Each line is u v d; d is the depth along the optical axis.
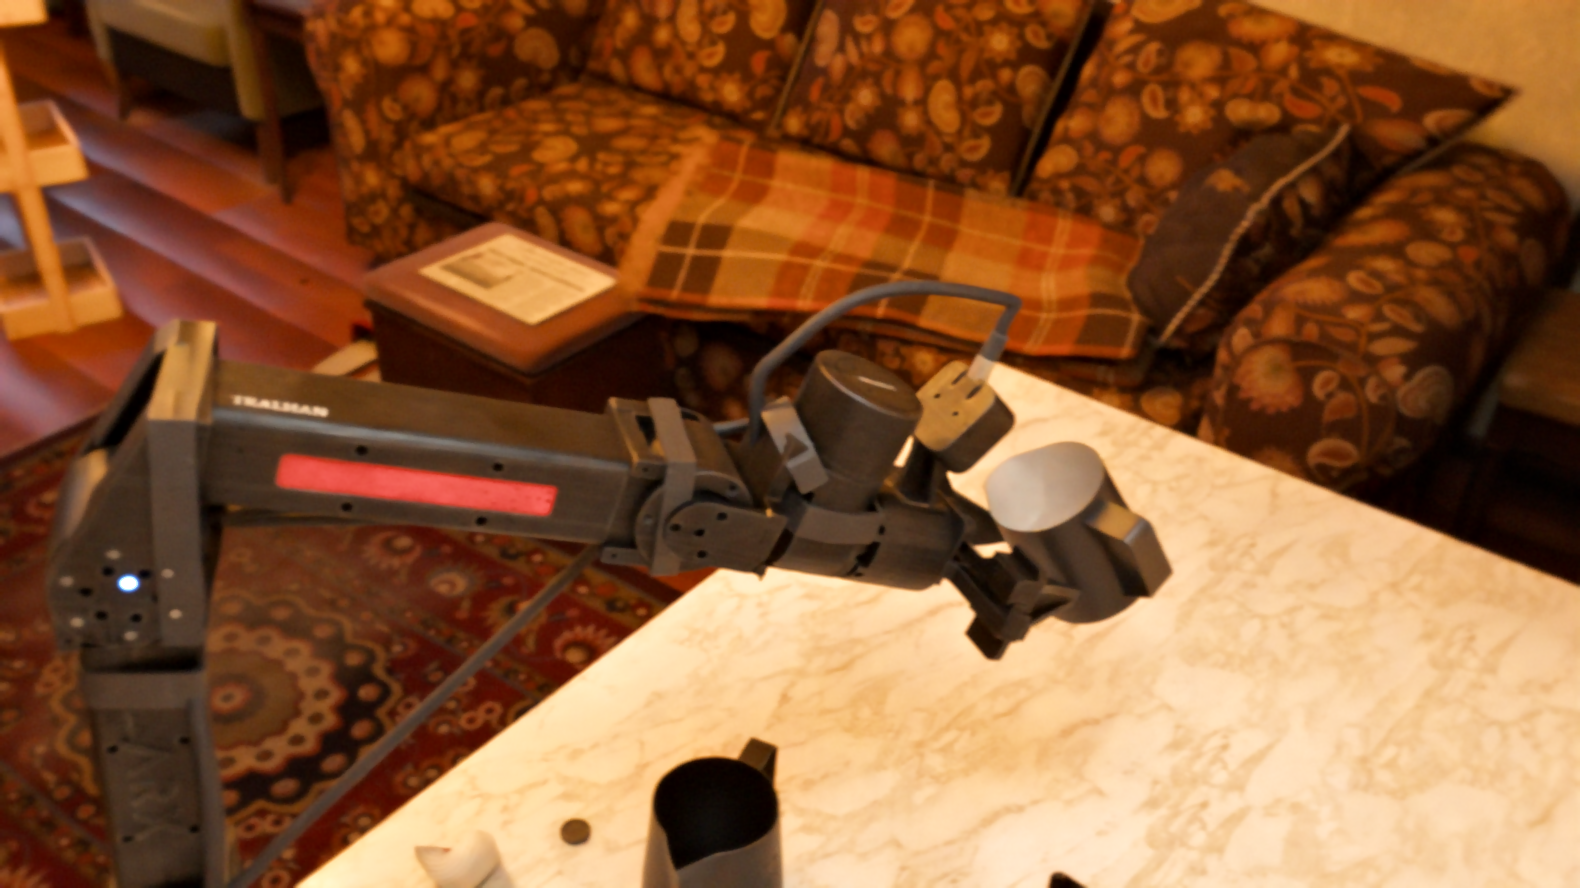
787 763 1.006
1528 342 2.166
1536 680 1.122
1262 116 2.287
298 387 0.589
